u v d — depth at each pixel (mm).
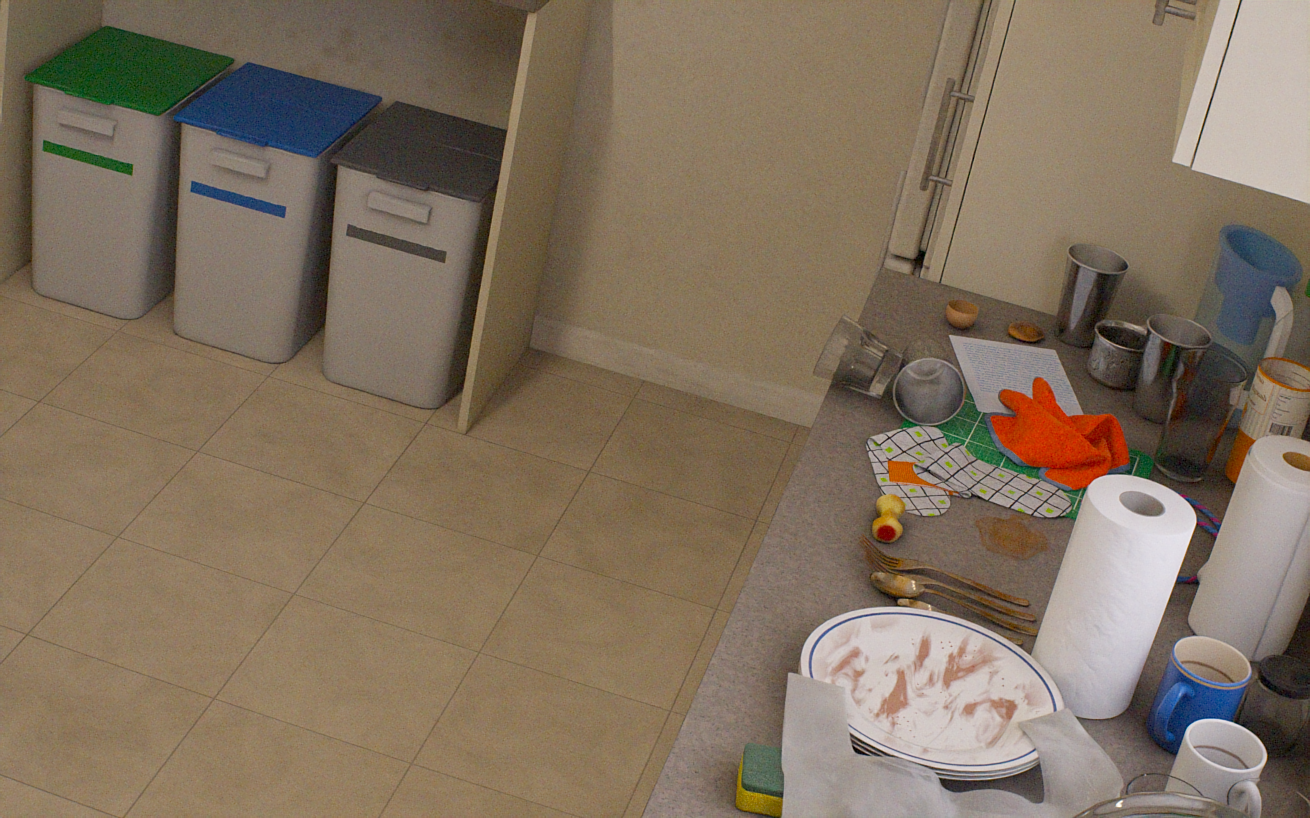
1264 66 2039
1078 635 2181
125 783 3214
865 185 4325
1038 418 2660
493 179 4167
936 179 3072
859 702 2146
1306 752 2233
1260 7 2016
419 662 3620
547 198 4396
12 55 4203
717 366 4574
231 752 3326
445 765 3401
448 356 4288
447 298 4207
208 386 4261
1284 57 2031
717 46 4275
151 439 4056
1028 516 2558
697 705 2122
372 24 4431
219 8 4498
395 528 3954
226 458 4049
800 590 2332
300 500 3974
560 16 4048
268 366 4372
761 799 1983
